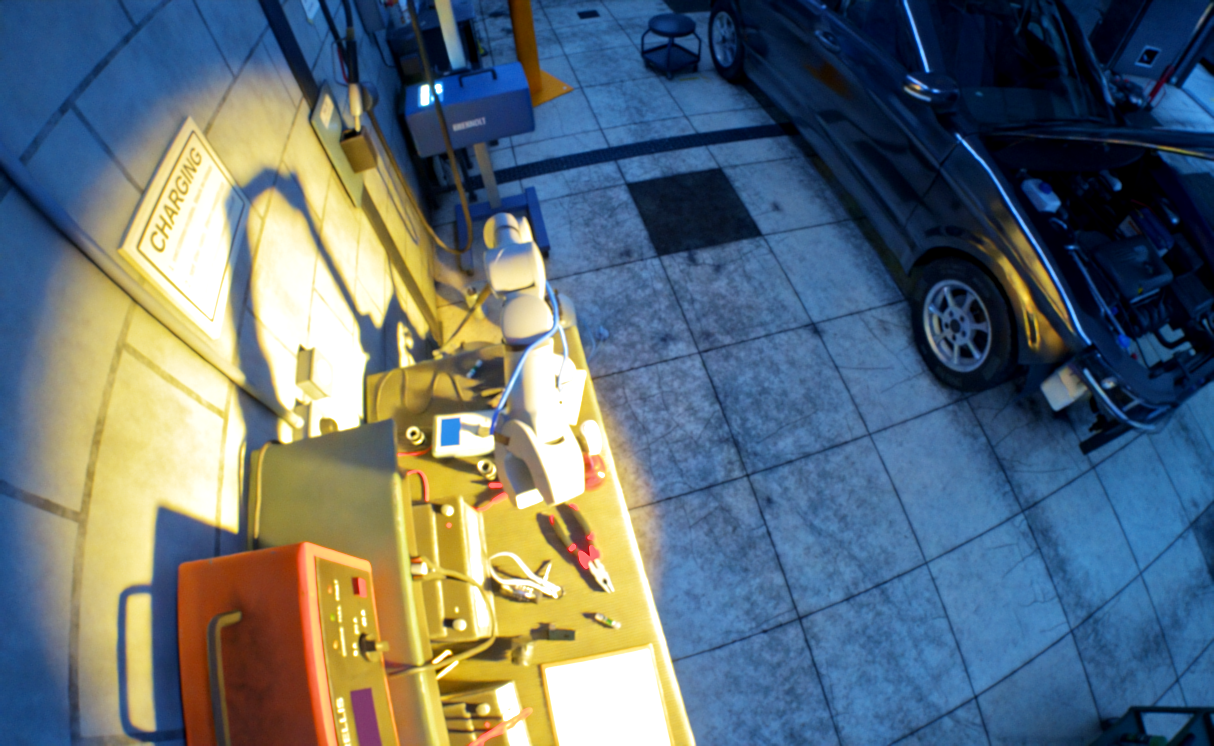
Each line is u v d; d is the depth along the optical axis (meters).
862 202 2.322
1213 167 3.207
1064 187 1.810
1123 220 1.807
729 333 2.272
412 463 1.130
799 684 1.513
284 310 0.910
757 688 1.520
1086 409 1.949
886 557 1.718
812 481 1.900
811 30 2.198
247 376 0.734
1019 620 1.513
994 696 1.379
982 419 1.977
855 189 2.343
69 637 0.280
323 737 0.351
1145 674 1.262
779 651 1.581
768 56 2.674
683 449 2.002
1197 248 1.493
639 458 1.992
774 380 2.140
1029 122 1.549
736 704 1.497
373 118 1.502
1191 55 3.773
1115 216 1.848
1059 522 1.691
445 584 0.838
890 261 2.466
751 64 2.937
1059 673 1.367
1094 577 1.538
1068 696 1.309
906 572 1.683
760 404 2.085
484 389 1.223
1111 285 1.385
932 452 1.920
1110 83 2.155
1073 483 1.770
